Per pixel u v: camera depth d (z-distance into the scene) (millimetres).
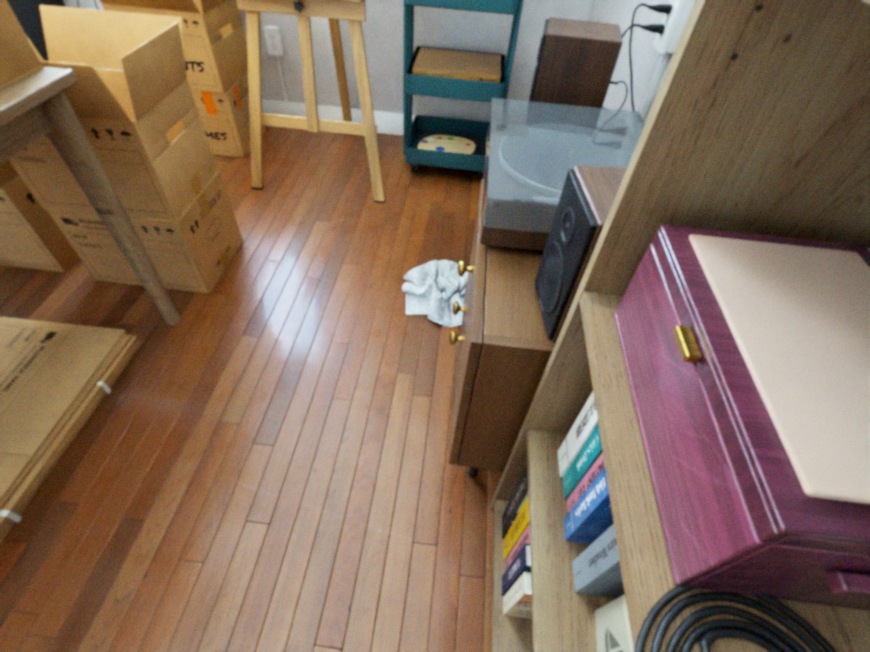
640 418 418
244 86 2092
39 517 1047
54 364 1259
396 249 1772
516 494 889
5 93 844
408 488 1140
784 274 373
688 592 330
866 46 333
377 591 984
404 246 1787
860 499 245
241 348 1405
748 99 368
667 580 335
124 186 1258
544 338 708
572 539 668
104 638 903
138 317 1467
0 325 1339
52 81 895
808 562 266
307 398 1299
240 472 1144
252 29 1636
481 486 1154
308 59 1676
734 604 326
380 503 1111
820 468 256
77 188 1275
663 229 417
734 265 377
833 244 415
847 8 318
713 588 327
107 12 1267
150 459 1153
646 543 351
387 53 2139
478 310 744
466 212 1968
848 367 308
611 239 483
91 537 1025
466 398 819
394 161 2226
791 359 310
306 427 1237
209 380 1321
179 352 1382
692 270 378
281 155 2205
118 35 1285
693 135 394
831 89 357
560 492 725
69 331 1339
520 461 897
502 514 1033
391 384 1347
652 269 428
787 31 332
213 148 2150
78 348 1300
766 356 311
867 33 328
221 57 1885
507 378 757
